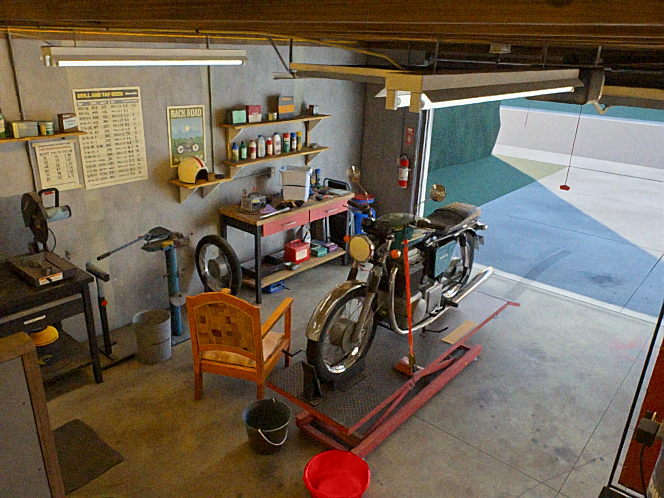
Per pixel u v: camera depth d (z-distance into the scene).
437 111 10.647
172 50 2.983
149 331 4.195
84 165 4.190
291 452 3.452
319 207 5.655
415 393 4.081
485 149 12.876
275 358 3.965
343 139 6.585
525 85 1.742
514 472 3.356
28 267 3.673
